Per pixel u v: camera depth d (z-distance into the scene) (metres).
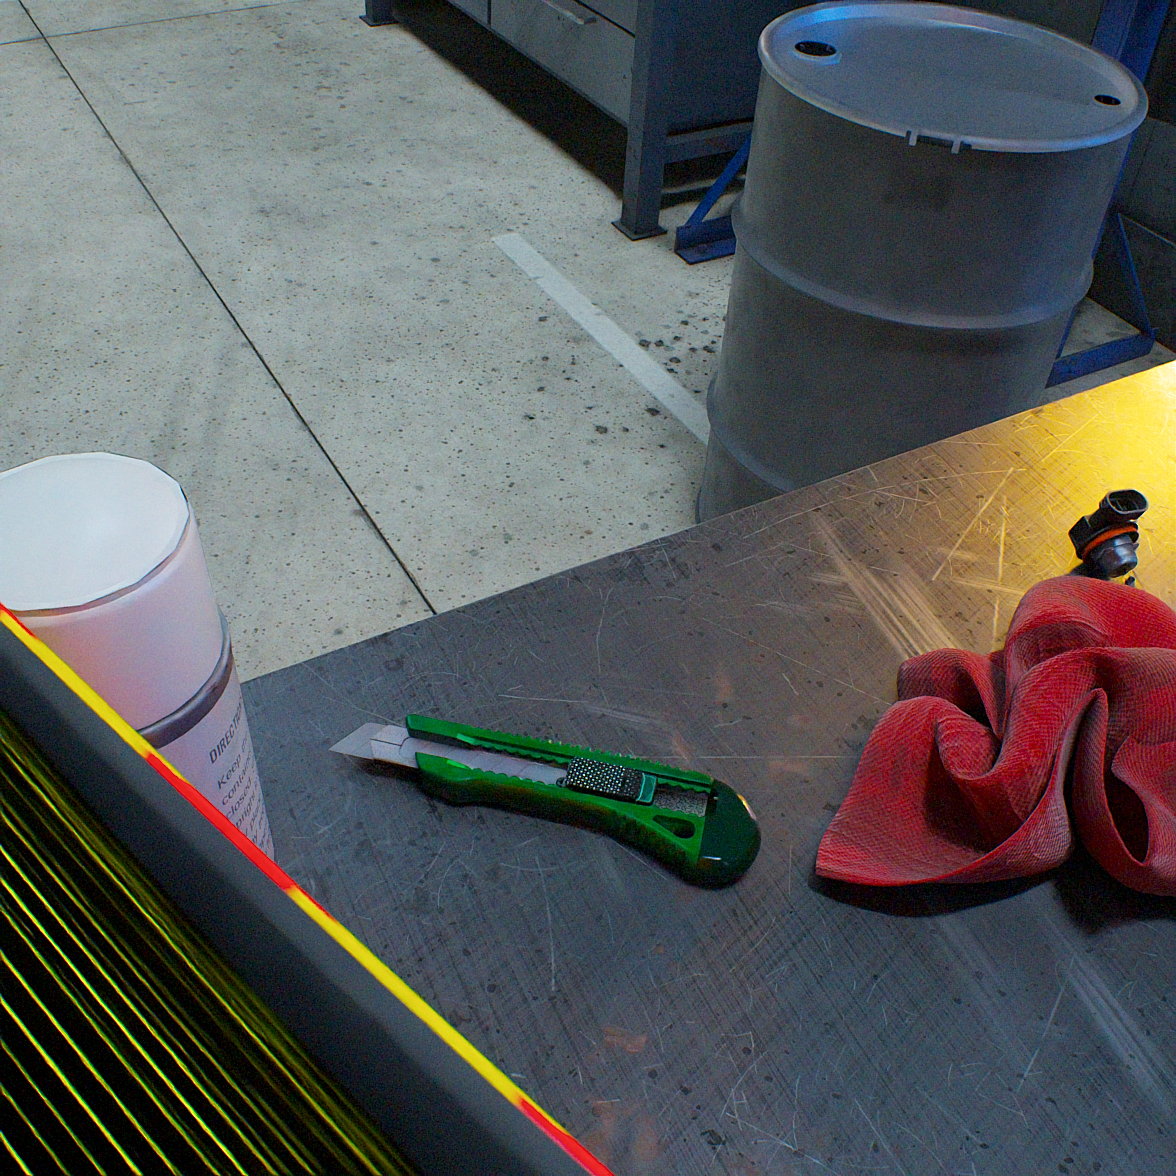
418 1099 0.101
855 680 0.549
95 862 0.109
